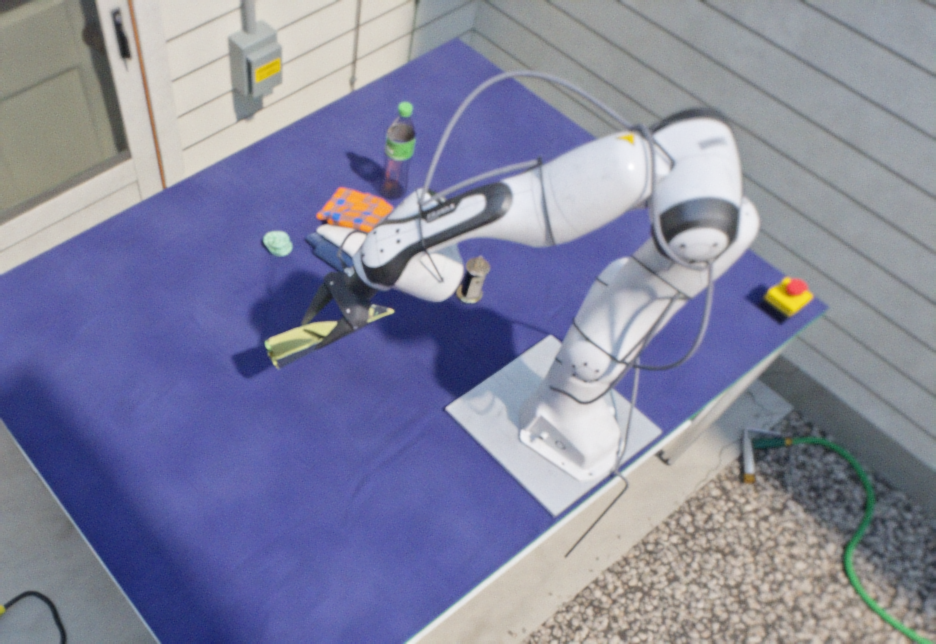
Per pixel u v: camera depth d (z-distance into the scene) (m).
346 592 1.484
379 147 2.031
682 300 1.186
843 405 2.428
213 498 1.573
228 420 1.656
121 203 2.318
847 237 2.132
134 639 2.224
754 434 2.529
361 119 2.079
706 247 0.990
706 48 2.144
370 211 1.889
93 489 1.582
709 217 0.964
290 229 1.901
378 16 2.416
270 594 1.482
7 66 1.793
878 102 1.892
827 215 2.141
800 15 1.918
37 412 1.665
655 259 1.151
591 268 1.845
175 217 1.919
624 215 1.922
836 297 2.254
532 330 1.763
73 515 1.556
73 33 1.835
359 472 1.600
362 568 1.505
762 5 1.973
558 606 2.265
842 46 1.885
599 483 1.588
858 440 2.456
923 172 1.900
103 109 2.039
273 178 1.980
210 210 1.930
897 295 2.115
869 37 1.831
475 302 1.799
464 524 1.547
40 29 1.778
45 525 2.383
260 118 2.416
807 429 2.535
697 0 2.091
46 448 1.625
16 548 2.349
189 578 1.496
